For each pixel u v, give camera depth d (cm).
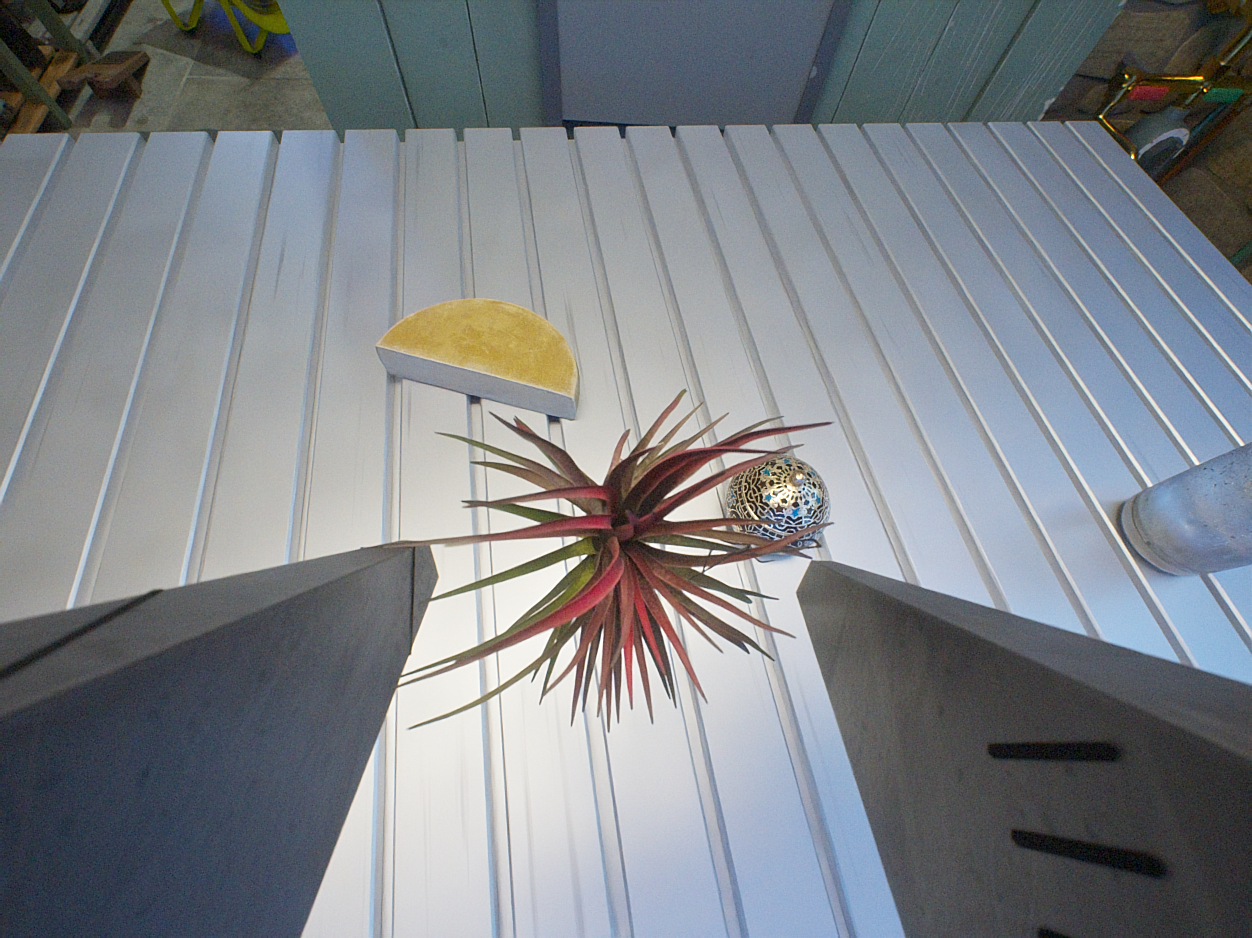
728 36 59.5
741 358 39.3
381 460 32.7
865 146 53.7
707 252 44.2
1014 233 49.5
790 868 25.2
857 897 24.9
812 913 24.5
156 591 5.3
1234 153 99.1
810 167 51.1
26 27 151.0
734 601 30.8
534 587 30.1
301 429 33.3
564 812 25.3
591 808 25.5
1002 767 5.1
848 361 40.2
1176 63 89.2
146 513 29.8
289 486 31.4
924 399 39.2
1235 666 32.0
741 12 57.6
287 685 5.4
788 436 36.5
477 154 47.1
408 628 8.8
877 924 24.5
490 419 34.8
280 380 34.6
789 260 44.7
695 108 66.4
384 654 7.9
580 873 24.3
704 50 60.6
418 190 44.2
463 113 67.2
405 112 65.9
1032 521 35.8
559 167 47.4
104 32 163.2
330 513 30.9
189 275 37.8
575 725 27.1
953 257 47.0
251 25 175.4
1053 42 63.4
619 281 41.7
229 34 171.8
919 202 50.2
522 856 24.4
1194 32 85.6
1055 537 34.9
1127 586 33.8
